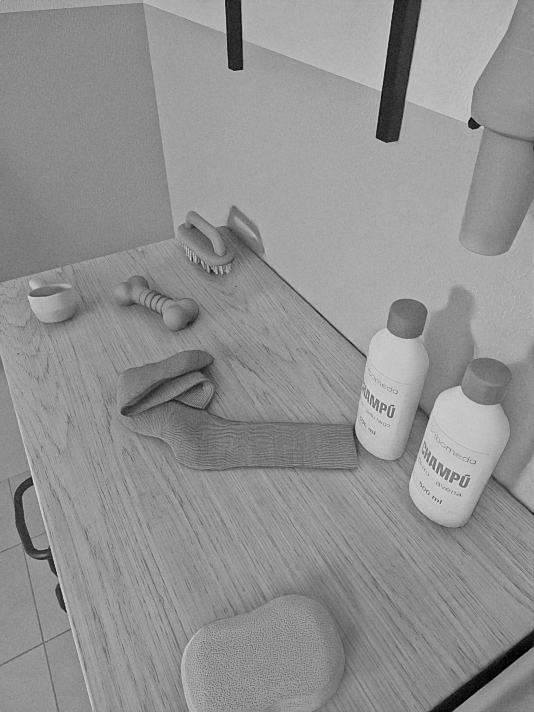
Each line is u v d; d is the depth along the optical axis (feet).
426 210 1.766
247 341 2.485
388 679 1.398
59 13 3.206
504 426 1.420
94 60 3.449
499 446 1.430
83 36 3.339
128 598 1.562
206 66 2.885
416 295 1.959
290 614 1.370
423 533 1.724
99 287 2.837
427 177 1.712
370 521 1.758
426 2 1.491
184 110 3.385
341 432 2.020
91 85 3.528
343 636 1.481
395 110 1.684
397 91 1.643
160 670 1.415
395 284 2.049
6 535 4.753
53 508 1.795
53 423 2.090
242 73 2.558
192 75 3.090
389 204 1.922
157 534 1.721
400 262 1.977
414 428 2.071
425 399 2.126
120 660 1.433
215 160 3.211
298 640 1.321
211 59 2.803
